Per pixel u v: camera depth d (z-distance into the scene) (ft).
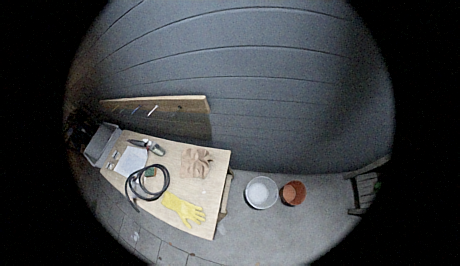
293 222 2.842
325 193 3.191
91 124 6.063
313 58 0.833
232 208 3.573
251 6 0.640
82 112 4.349
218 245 2.671
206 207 1.738
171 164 2.376
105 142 3.707
